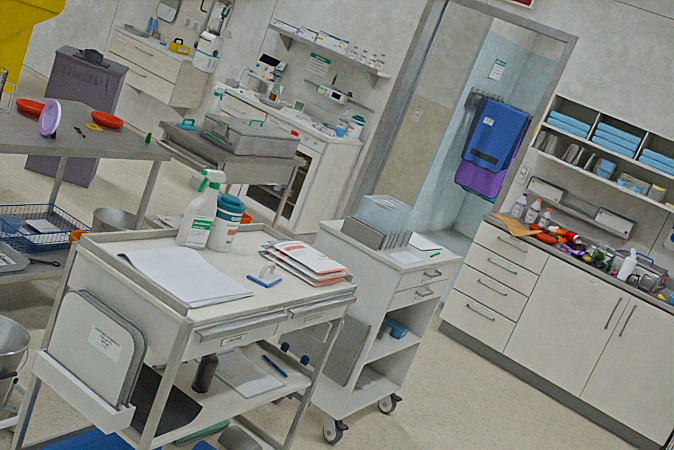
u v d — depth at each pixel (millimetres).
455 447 3903
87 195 5337
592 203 5325
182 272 2258
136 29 7093
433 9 5888
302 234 6080
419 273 3411
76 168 5428
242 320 2199
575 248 5082
